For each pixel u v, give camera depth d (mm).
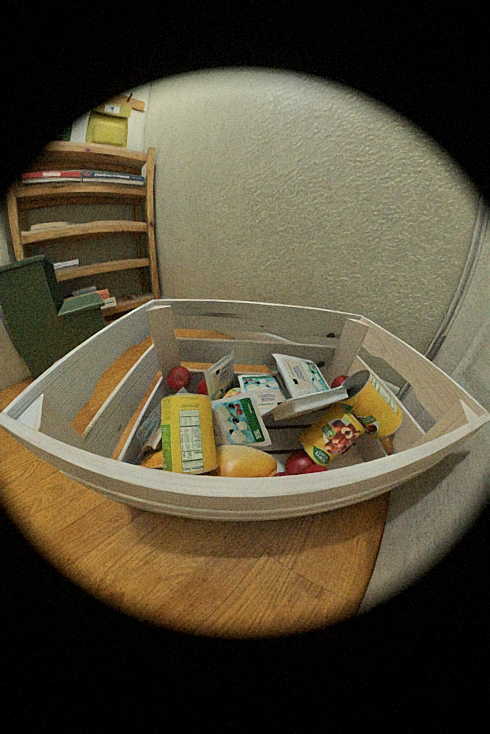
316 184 312
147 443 219
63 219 532
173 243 801
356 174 240
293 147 281
